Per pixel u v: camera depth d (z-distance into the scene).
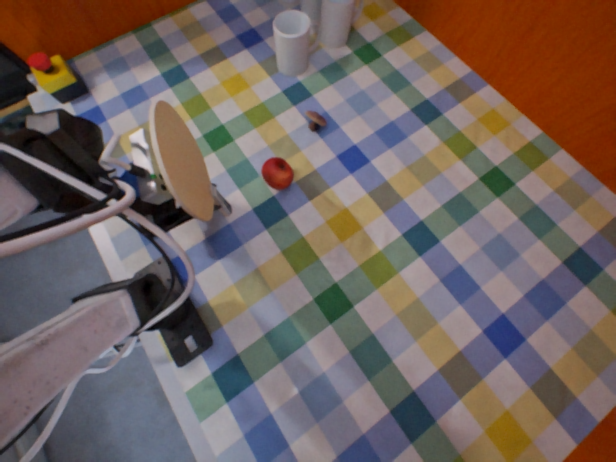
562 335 0.424
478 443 0.382
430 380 0.407
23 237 0.113
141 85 0.583
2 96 1.069
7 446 0.207
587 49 0.419
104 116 0.559
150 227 0.222
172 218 0.371
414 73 0.586
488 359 0.415
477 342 0.422
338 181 0.509
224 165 0.521
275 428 0.390
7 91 1.065
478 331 0.427
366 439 0.385
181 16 0.645
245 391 0.404
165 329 0.414
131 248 0.473
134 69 0.596
